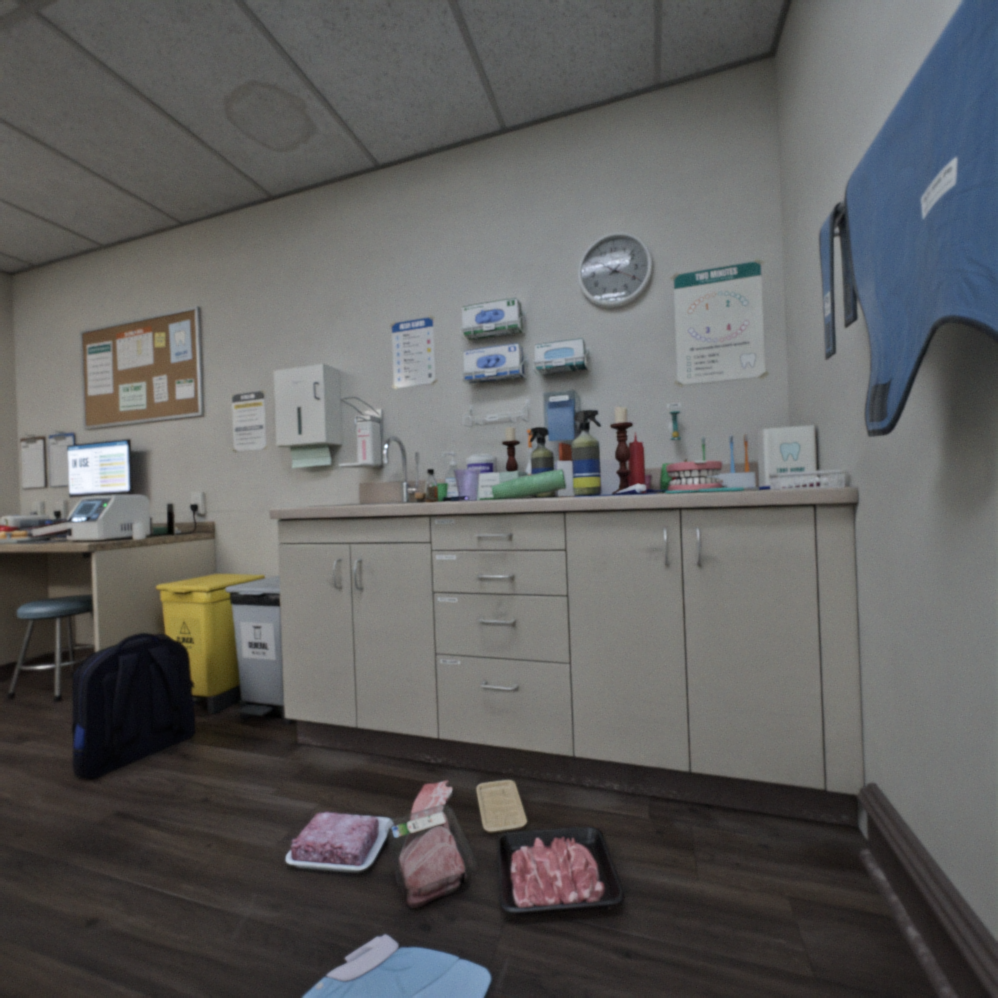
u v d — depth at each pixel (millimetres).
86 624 2833
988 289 522
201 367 2523
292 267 2339
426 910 1020
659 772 1366
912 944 895
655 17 1531
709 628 1275
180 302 2571
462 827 1273
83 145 1977
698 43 1630
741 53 1674
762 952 900
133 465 2696
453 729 1511
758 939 926
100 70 1644
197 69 1655
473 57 1645
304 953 933
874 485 1060
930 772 882
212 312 2502
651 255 1820
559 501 1368
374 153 2086
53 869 1179
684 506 1264
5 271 2965
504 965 894
